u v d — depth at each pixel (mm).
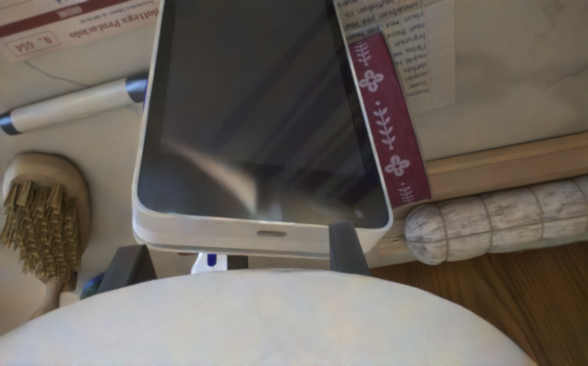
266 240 133
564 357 459
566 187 366
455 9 261
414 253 394
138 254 69
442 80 305
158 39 158
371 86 212
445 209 379
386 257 529
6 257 694
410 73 297
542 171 357
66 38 249
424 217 381
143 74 266
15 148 318
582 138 363
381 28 266
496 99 327
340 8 252
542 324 481
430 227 375
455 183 365
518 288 507
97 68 270
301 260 512
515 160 368
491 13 266
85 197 352
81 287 511
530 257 525
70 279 461
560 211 360
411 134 209
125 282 63
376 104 210
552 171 356
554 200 362
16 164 311
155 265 485
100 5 236
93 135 315
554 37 285
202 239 128
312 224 130
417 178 222
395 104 208
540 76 312
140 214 118
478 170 369
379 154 215
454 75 302
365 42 230
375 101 210
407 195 234
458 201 381
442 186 366
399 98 207
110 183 361
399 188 227
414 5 255
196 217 119
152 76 146
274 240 133
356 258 64
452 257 384
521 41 285
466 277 525
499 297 505
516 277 515
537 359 463
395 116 208
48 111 275
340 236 69
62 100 274
